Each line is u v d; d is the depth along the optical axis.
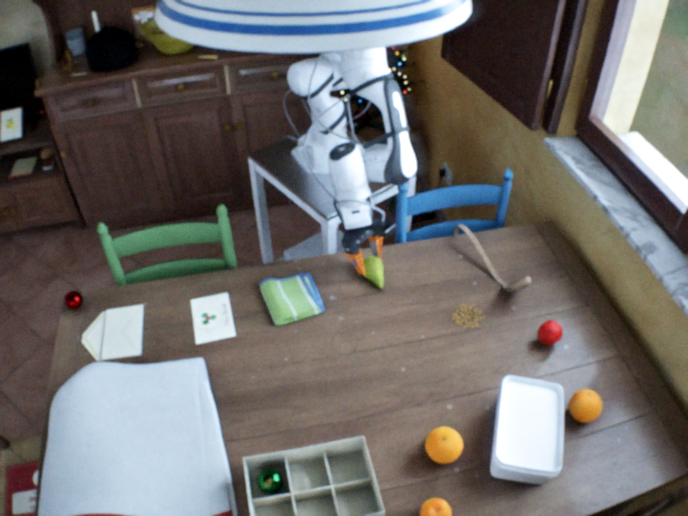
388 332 1.314
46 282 2.444
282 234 2.719
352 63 1.213
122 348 1.253
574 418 1.105
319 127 1.677
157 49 2.312
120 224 2.719
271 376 1.215
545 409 1.074
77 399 1.059
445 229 1.641
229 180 2.647
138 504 0.927
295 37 0.456
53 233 2.715
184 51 2.265
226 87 2.321
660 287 1.237
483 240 1.565
